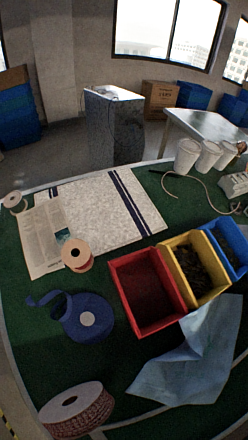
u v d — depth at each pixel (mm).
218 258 299
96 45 1366
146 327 264
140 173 526
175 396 174
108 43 1382
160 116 2328
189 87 1892
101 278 335
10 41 847
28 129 1678
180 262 345
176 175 531
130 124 917
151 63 1814
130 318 231
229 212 466
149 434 121
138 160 1308
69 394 161
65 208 424
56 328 263
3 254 336
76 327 259
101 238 383
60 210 418
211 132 803
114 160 1132
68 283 322
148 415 155
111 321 273
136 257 356
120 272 342
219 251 312
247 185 488
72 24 987
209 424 120
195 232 359
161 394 184
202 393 172
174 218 436
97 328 265
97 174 507
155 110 2203
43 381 188
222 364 207
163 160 576
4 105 1257
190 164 489
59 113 1928
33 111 1572
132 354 247
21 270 322
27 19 689
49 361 219
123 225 408
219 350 234
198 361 231
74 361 228
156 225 415
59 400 142
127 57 1694
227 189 493
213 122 921
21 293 293
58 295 304
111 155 1109
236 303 280
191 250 375
